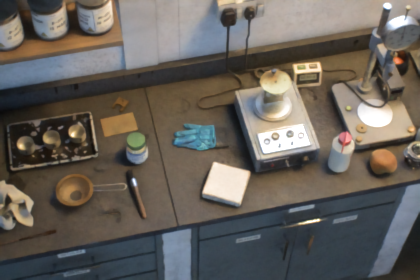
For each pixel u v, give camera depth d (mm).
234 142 2799
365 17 2938
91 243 2572
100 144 2791
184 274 2992
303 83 2924
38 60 2736
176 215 2630
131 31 2709
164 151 2775
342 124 2846
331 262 3199
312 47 2963
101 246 2659
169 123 2844
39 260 2642
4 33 2362
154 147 2785
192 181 2706
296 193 2681
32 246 2562
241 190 2650
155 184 2698
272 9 2789
